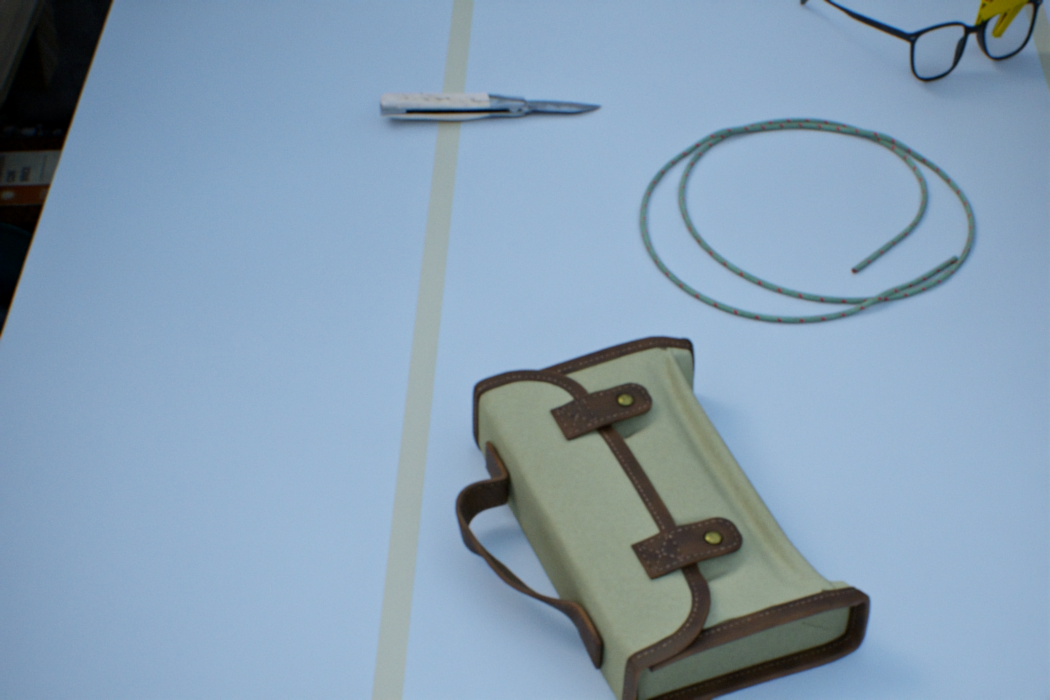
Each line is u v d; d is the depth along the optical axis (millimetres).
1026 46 1676
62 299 1380
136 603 1184
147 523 1231
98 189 1472
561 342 1373
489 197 1486
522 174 1509
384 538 1233
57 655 1152
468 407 1321
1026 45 1677
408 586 1205
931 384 1361
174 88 1570
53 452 1272
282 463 1275
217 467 1269
